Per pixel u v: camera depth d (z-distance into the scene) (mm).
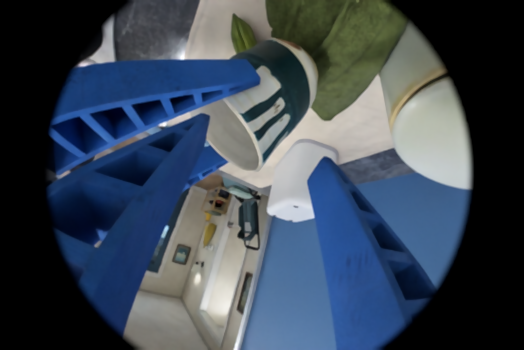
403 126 144
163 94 73
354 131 366
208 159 169
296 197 376
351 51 154
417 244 362
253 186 849
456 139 119
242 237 2194
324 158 86
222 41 264
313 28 152
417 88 120
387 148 382
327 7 138
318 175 87
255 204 2107
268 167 622
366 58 158
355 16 132
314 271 568
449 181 159
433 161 152
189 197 4295
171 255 3843
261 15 218
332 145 426
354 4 127
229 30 246
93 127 65
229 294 3151
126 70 70
